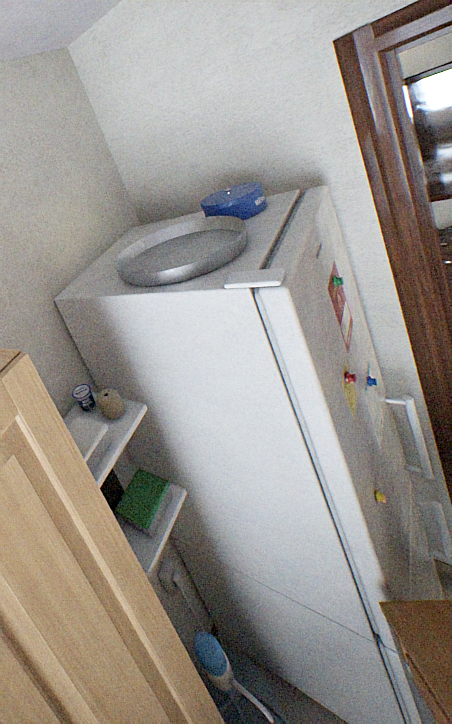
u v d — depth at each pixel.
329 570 0.952
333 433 0.762
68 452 0.639
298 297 0.719
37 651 0.555
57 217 1.293
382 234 1.067
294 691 1.367
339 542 0.889
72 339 1.263
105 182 1.498
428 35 0.843
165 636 0.739
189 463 1.132
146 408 1.075
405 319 1.129
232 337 0.810
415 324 1.117
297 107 1.064
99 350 1.164
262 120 1.136
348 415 0.842
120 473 1.306
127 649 0.669
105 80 1.413
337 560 0.917
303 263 0.770
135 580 0.704
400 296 1.109
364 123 0.979
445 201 1.945
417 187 0.976
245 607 1.317
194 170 1.350
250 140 1.184
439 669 0.718
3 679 0.510
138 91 1.349
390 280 1.113
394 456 1.119
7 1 0.837
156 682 0.713
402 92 0.913
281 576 1.096
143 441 1.244
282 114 1.095
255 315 0.749
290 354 0.738
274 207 1.029
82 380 1.268
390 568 0.908
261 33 1.039
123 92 1.389
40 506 0.588
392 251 1.070
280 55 1.034
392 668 0.972
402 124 0.939
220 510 1.141
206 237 1.051
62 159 1.349
